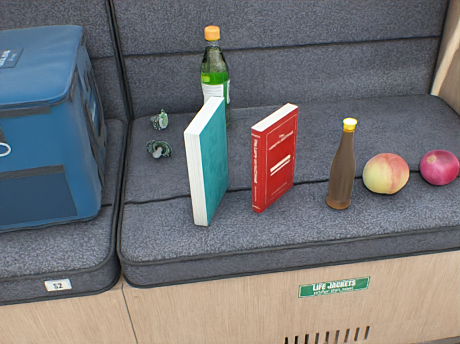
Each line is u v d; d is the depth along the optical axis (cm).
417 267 93.9
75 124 74.4
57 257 78.6
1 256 78.1
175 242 81.1
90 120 81.8
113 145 106.3
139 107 119.6
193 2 106.1
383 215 85.7
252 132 75.7
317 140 105.1
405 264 92.7
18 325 86.6
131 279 82.7
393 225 85.0
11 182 75.2
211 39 96.9
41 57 79.9
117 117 120.2
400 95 127.0
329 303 97.0
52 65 77.0
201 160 73.8
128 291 85.2
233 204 87.9
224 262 82.7
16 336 88.5
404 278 95.5
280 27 112.7
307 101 125.1
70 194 79.0
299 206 87.2
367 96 127.0
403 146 102.6
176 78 116.3
